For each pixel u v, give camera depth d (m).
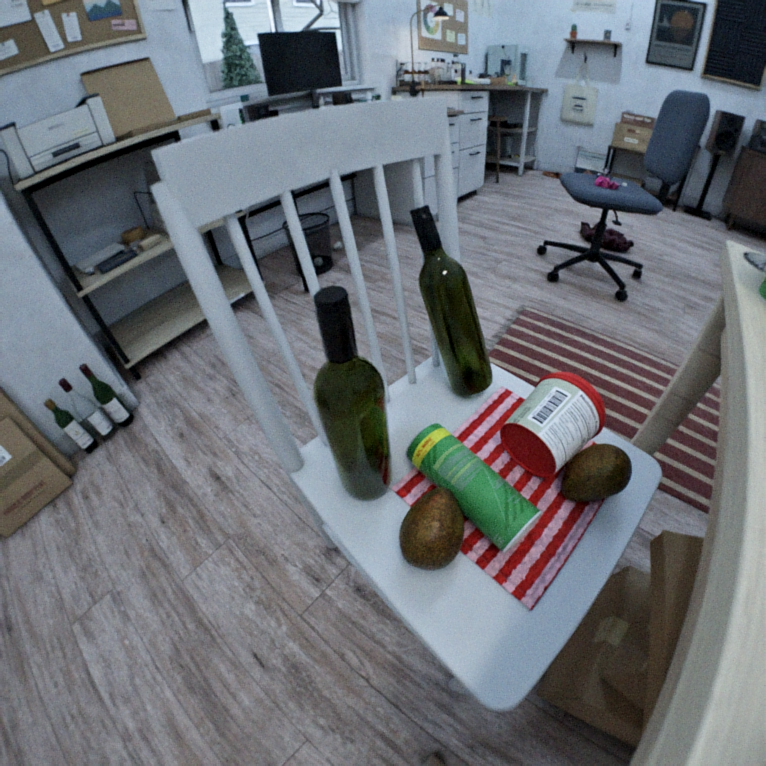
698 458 0.892
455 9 2.214
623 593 0.499
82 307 1.447
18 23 0.682
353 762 0.511
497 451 0.492
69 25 0.818
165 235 1.353
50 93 0.921
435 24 2.167
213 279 0.317
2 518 0.848
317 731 0.557
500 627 0.333
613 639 0.450
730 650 0.090
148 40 1.078
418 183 0.445
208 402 1.260
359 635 0.698
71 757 0.464
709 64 1.772
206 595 0.772
